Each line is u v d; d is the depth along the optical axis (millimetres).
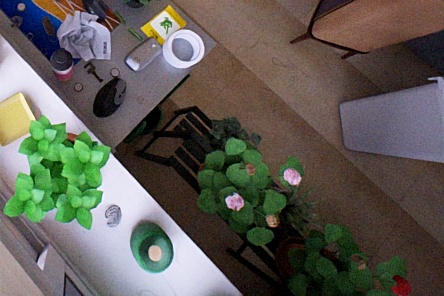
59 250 691
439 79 1264
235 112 1777
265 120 1769
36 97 797
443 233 1638
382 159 1726
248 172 847
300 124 1766
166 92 1004
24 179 566
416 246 1621
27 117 780
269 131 1754
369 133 1579
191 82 1816
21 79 808
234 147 926
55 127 592
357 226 1640
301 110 1786
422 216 1657
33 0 1075
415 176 1707
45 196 550
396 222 1648
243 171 919
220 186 930
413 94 1371
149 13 1071
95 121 978
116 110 974
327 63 1858
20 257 243
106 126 975
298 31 1905
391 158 1728
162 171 1692
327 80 1832
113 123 978
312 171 1704
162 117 1621
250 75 1832
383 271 873
